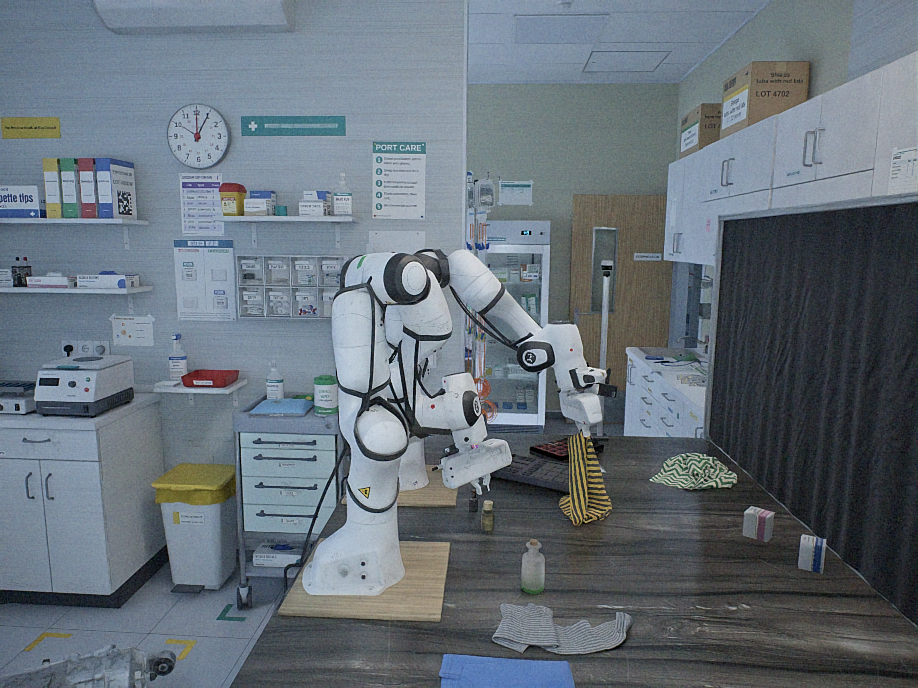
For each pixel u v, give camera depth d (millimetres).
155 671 2316
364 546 1372
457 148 3005
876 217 1433
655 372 3922
